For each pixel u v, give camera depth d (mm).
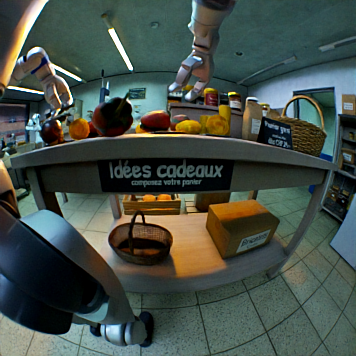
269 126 224
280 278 480
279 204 1382
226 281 393
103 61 1702
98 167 194
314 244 613
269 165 230
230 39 1119
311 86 985
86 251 90
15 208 60
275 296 376
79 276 67
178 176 216
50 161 137
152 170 207
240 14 519
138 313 381
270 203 1425
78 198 1400
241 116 541
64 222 83
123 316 130
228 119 442
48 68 130
